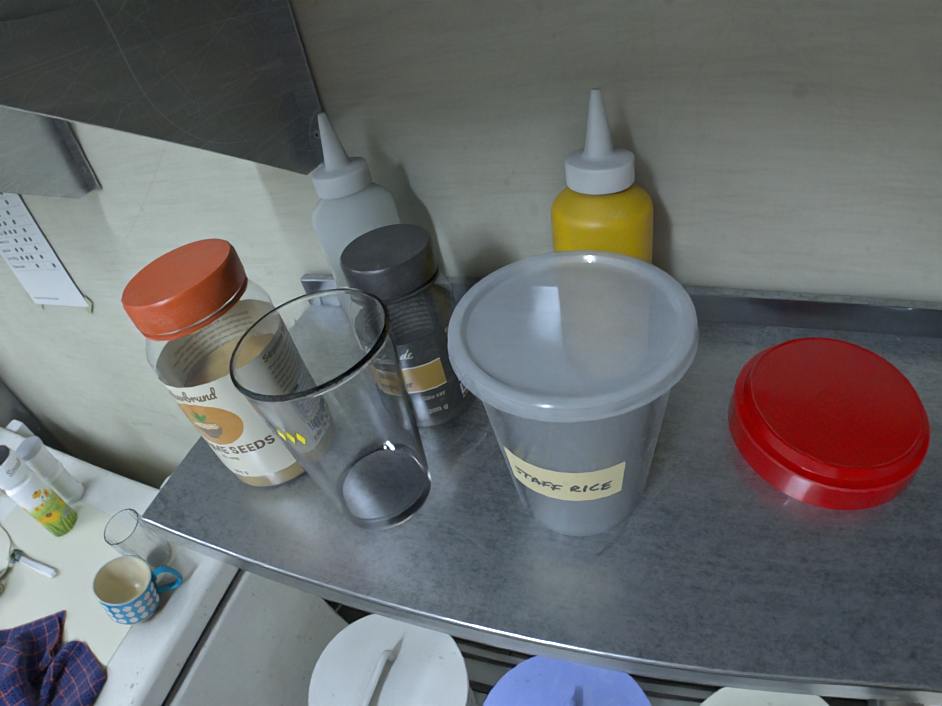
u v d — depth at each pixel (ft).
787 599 0.823
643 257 1.111
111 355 2.782
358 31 1.185
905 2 0.803
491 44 1.130
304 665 3.052
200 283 0.906
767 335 1.341
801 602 0.812
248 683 2.541
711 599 0.857
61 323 2.748
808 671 0.720
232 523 1.147
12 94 0.654
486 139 1.297
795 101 1.012
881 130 0.982
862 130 0.998
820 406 1.015
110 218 1.938
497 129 1.271
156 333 0.915
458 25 1.118
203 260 0.977
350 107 1.335
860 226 1.142
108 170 1.751
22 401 4.217
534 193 1.364
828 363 1.100
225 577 2.416
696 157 1.171
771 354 1.154
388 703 2.541
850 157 1.047
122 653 2.015
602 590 0.911
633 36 1.032
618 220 1.033
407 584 0.980
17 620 2.167
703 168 1.183
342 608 4.923
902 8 0.811
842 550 0.864
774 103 1.031
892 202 1.075
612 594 0.901
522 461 0.857
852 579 0.817
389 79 1.253
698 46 1.005
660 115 1.131
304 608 3.062
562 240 1.114
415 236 1.087
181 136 1.005
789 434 0.979
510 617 0.900
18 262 2.431
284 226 1.695
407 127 1.333
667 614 0.853
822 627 0.769
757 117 1.064
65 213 2.012
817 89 0.978
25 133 1.532
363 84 1.280
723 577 0.883
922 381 1.116
